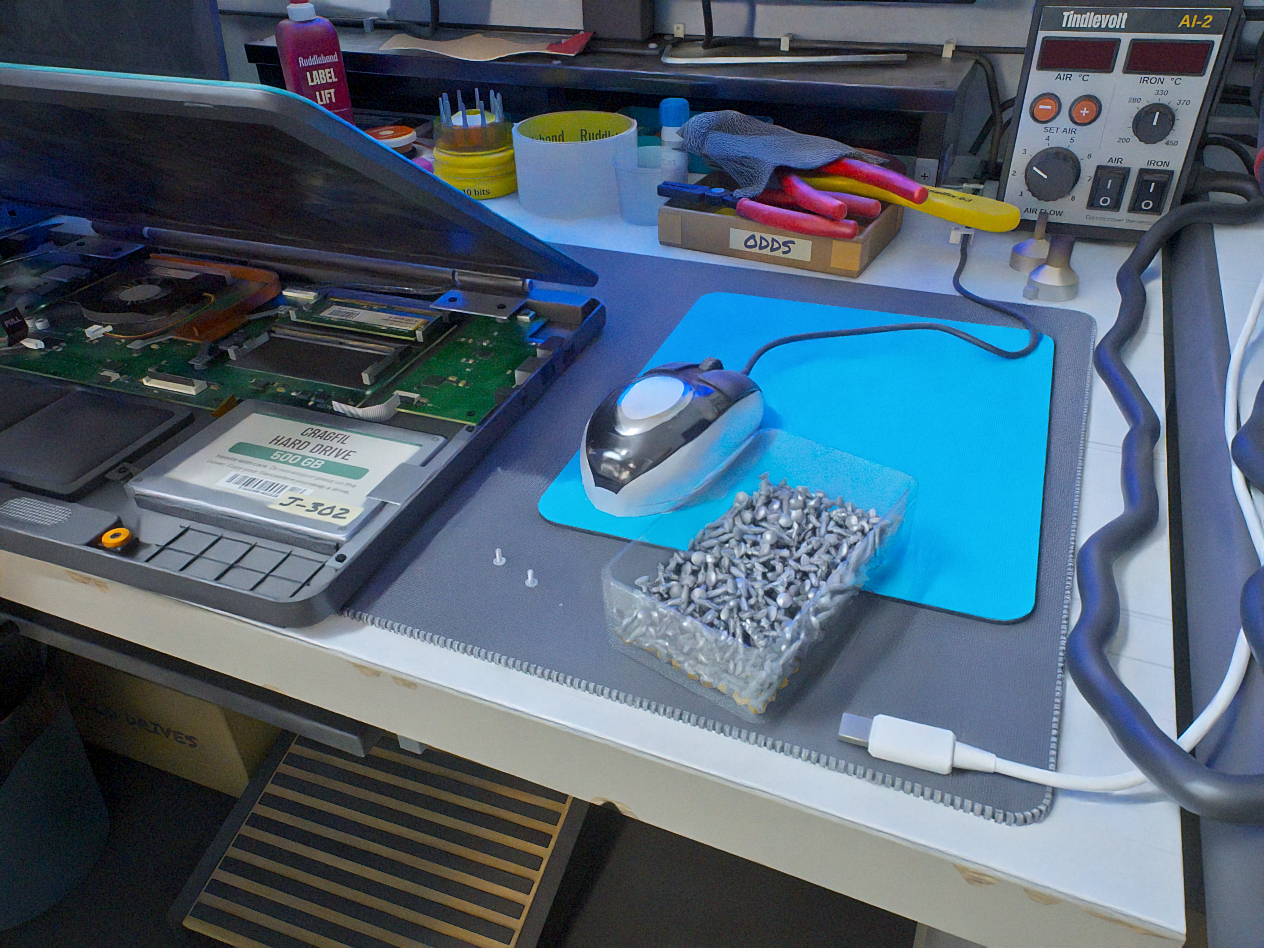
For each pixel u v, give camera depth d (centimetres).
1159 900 22.9
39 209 57.7
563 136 67.6
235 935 97.1
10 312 46.2
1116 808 24.9
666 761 26.6
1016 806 24.7
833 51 69.8
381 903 97.3
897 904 25.7
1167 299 71.4
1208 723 24.8
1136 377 43.3
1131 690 28.2
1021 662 28.8
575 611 31.2
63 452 38.0
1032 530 33.6
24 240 57.7
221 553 33.9
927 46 67.1
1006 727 26.8
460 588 32.4
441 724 30.1
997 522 34.0
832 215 50.8
